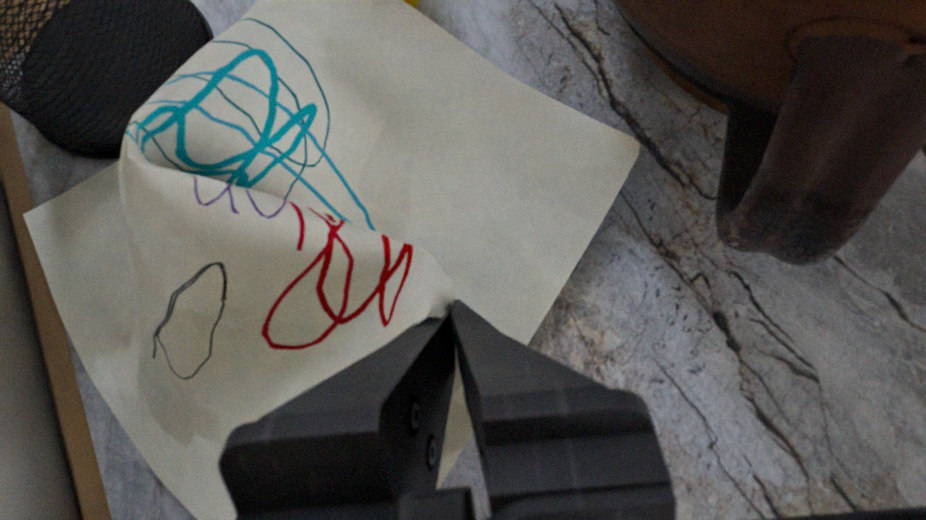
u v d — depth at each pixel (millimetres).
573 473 113
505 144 250
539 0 279
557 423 117
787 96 164
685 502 222
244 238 189
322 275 203
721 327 237
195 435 214
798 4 139
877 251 240
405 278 209
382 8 233
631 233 249
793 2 139
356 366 146
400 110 242
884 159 159
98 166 274
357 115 231
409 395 142
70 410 249
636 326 239
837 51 145
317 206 237
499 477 114
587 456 115
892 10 130
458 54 248
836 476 221
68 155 276
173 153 200
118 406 241
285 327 207
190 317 197
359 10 229
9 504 216
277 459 121
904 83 145
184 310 196
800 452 224
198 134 197
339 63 224
